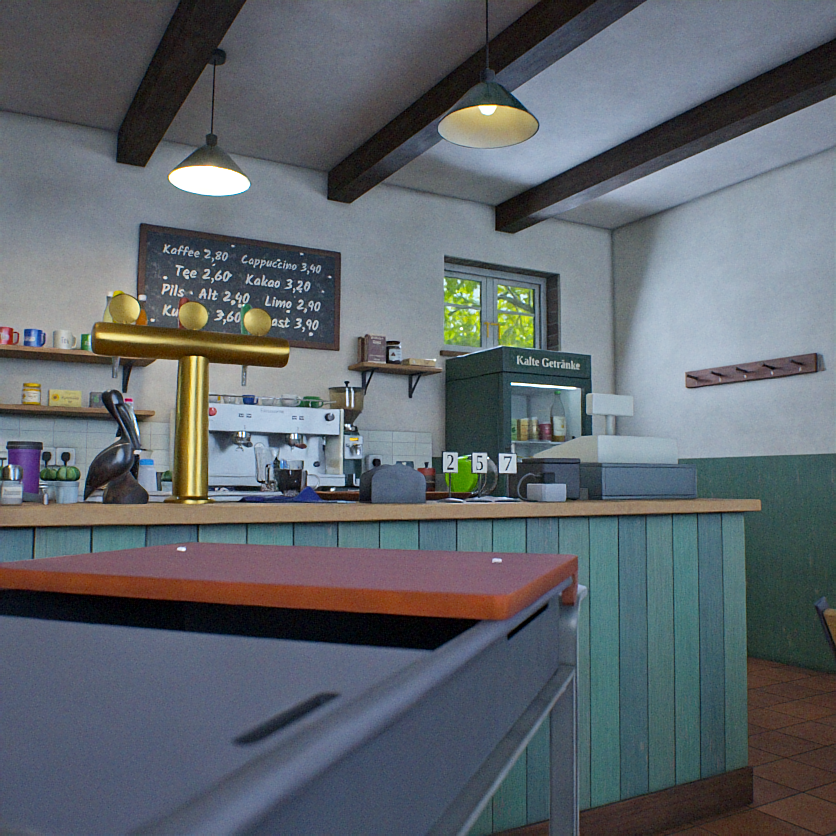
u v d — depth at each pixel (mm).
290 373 4456
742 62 3378
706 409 4903
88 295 3968
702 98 3711
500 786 2011
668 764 2292
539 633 851
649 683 2278
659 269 5291
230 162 3213
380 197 4816
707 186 4833
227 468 3928
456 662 513
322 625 1061
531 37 2998
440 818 527
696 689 2367
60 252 3917
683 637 2356
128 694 412
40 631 579
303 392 4485
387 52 3336
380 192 4818
